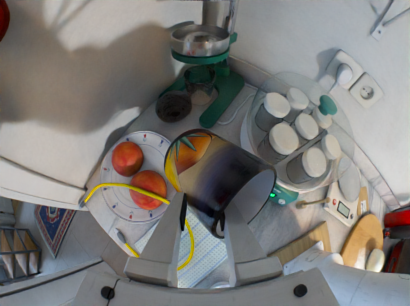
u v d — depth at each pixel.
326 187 0.321
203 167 0.114
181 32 0.232
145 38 0.214
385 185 0.271
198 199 0.107
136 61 0.239
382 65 0.113
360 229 0.254
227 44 0.218
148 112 0.362
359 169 0.350
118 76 0.224
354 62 0.163
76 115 0.179
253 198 0.157
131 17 0.149
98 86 0.194
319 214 0.291
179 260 0.235
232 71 0.417
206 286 0.219
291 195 0.244
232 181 0.096
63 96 0.134
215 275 0.231
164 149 0.313
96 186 0.252
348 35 0.133
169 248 0.065
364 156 0.302
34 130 0.101
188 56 0.219
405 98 0.100
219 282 0.205
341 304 0.070
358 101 0.220
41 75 0.077
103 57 0.165
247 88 0.422
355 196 0.282
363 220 0.266
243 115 0.379
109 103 0.245
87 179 0.276
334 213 0.270
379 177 0.284
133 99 0.306
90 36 0.115
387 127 0.187
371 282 0.053
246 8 0.225
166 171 0.154
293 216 0.289
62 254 0.705
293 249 0.245
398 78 0.093
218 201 0.094
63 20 0.057
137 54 0.228
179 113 0.338
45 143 0.131
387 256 0.197
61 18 0.052
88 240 0.865
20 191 0.082
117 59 0.195
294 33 0.221
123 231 0.248
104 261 0.812
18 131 0.071
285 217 0.288
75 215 0.929
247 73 0.401
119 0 0.104
